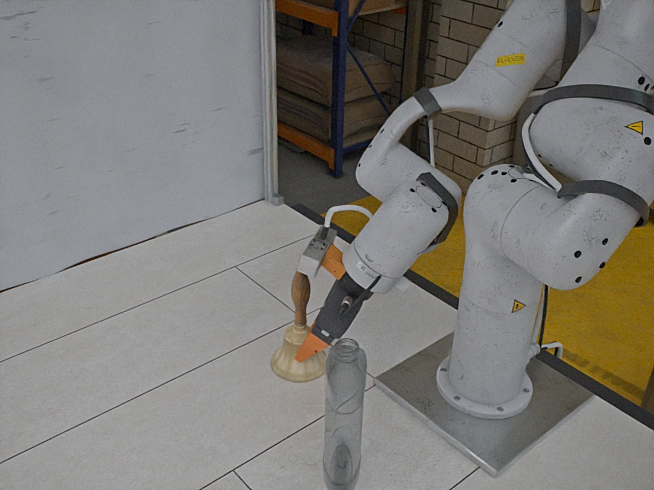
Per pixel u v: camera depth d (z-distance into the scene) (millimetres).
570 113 750
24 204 1099
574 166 746
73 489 811
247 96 1297
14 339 1035
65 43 1047
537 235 728
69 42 1050
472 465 853
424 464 853
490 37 869
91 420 902
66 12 1029
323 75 3457
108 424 897
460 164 3385
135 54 1123
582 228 706
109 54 1094
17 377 967
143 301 1122
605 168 698
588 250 717
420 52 3378
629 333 2531
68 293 1136
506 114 871
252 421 907
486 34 3029
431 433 896
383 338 1055
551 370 983
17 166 1067
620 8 745
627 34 741
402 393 938
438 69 3303
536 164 750
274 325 1076
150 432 887
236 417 912
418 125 3592
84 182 1160
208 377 975
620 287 2778
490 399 904
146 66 1145
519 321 842
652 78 755
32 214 1114
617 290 2760
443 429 885
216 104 1256
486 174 809
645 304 2684
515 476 840
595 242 716
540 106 799
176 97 1205
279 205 1400
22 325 1064
